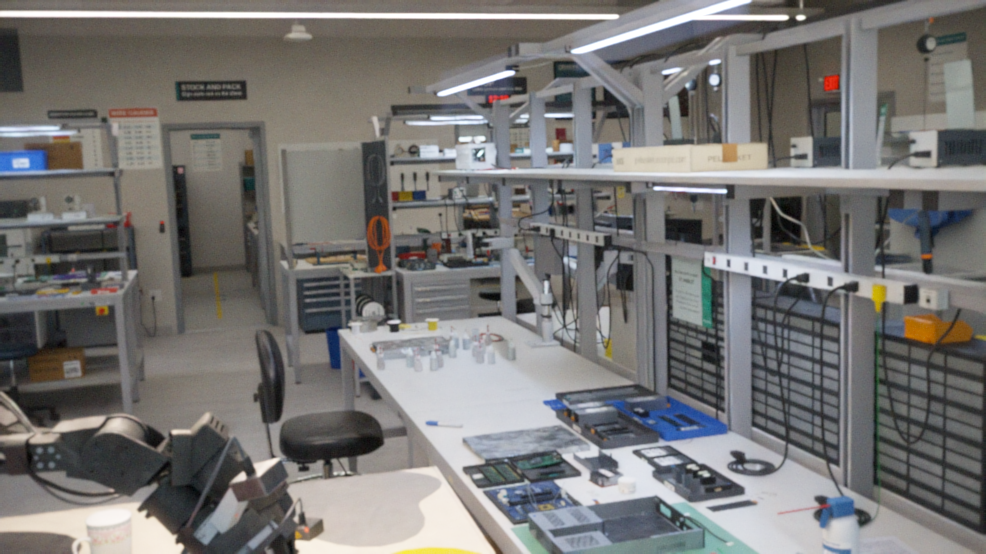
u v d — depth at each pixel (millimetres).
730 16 9170
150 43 9711
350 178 7555
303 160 7437
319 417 4443
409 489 2348
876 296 2218
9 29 9311
